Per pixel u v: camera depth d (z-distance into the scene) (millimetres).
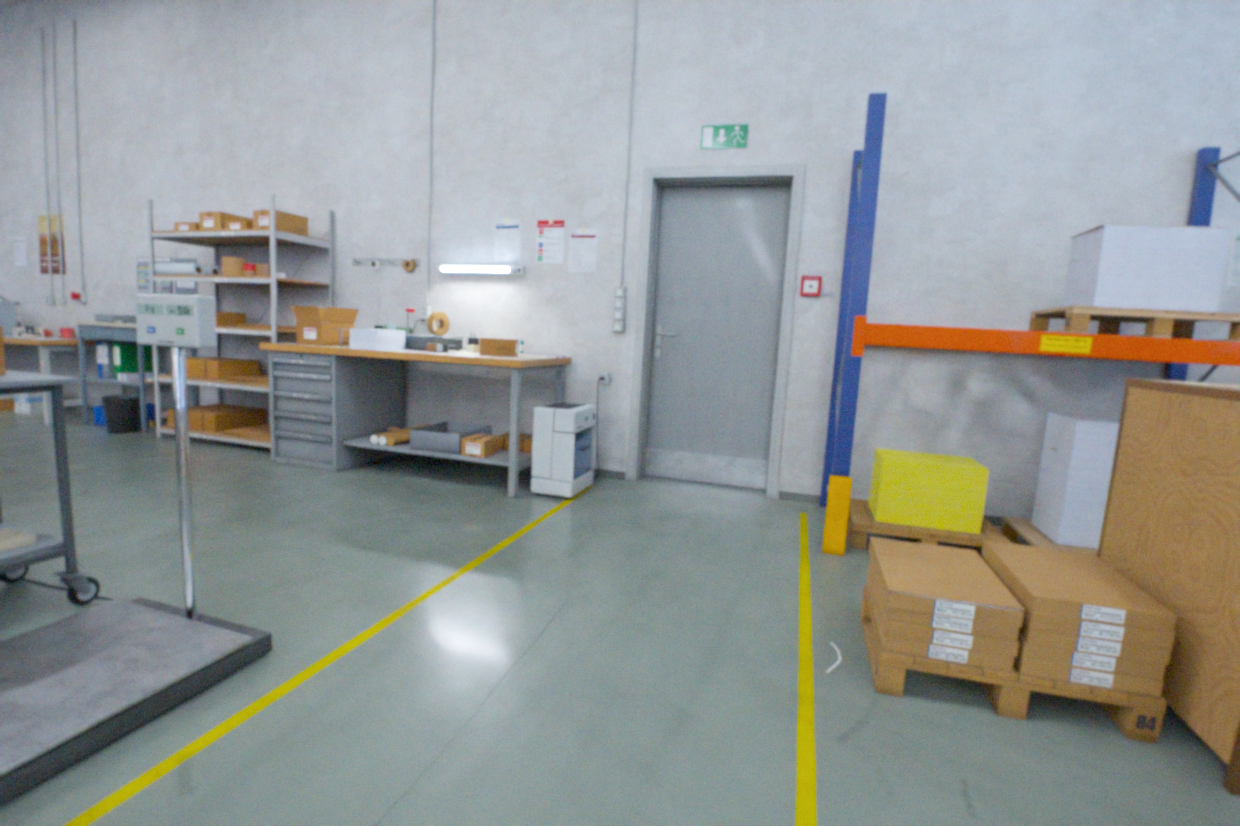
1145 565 1820
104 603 1835
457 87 4256
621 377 4143
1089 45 3138
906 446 3654
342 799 1249
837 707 1676
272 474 3840
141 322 1702
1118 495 2018
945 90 3370
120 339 4848
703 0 3699
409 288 4560
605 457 4245
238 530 2800
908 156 3468
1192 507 1625
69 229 5628
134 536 2636
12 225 5886
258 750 1374
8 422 5001
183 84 5004
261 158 4840
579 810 1262
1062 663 1615
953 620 1689
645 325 4071
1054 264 3312
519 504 3495
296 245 4792
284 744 1401
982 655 1673
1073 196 3246
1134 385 1980
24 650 1545
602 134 3987
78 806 1166
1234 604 1426
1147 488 1851
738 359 4060
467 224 4355
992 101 3308
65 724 1279
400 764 1365
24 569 2128
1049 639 1617
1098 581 1745
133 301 5466
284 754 1368
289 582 2281
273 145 4790
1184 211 3100
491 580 2417
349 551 2631
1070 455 2796
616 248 4049
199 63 4927
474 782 1324
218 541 2647
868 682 1811
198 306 1635
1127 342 2487
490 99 4192
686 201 4040
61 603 1987
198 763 1317
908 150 3464
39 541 1917
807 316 3739
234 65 4820
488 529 3030
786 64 3603
